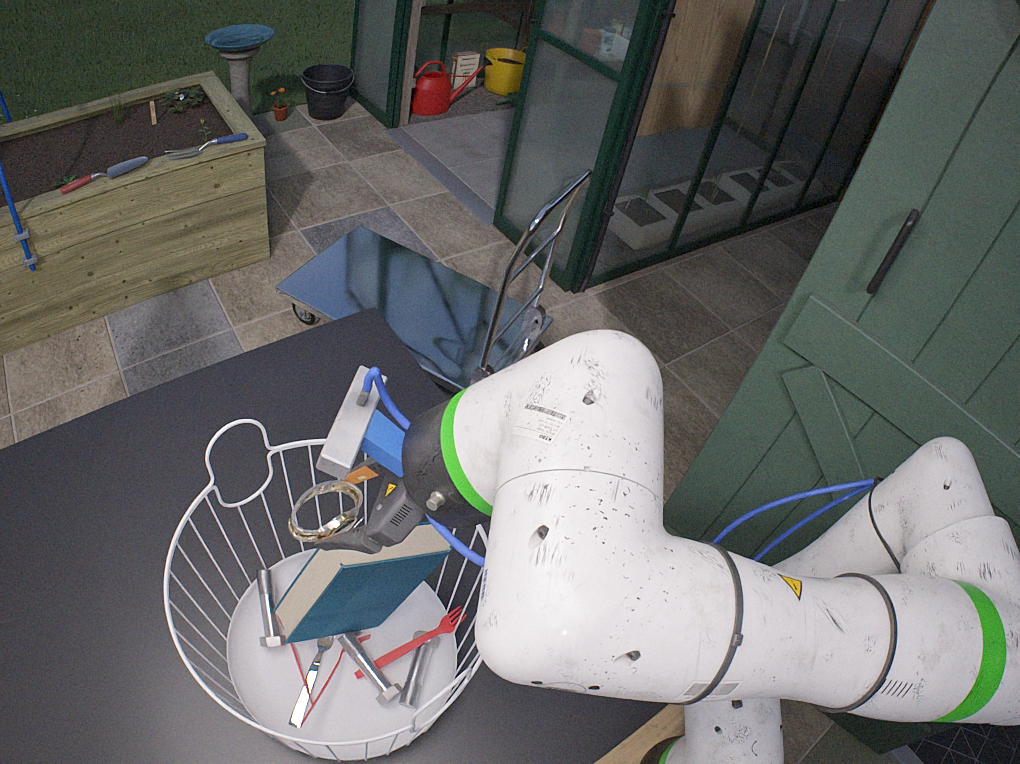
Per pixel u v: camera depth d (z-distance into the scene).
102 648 0.848
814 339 1.165
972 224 0.868
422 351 2.166
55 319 2.099
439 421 0.474
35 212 1.774
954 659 0.368
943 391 1.021
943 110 0.817
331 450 0.471
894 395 1.092
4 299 1.888
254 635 0.931
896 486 0.590
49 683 0.785
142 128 2.302
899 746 1.492
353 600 0.843
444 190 3.213
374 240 2.535
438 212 3.069
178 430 1.170
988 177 0.814
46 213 1.817
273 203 2.917
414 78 3.459
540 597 0.318
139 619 0.902
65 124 2.268
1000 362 0.929
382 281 2.375
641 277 2.996
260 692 0.870
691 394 2.526
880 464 1.200
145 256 2.222
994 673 0.377
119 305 2.276
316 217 2.890
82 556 0.945
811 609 0.364
